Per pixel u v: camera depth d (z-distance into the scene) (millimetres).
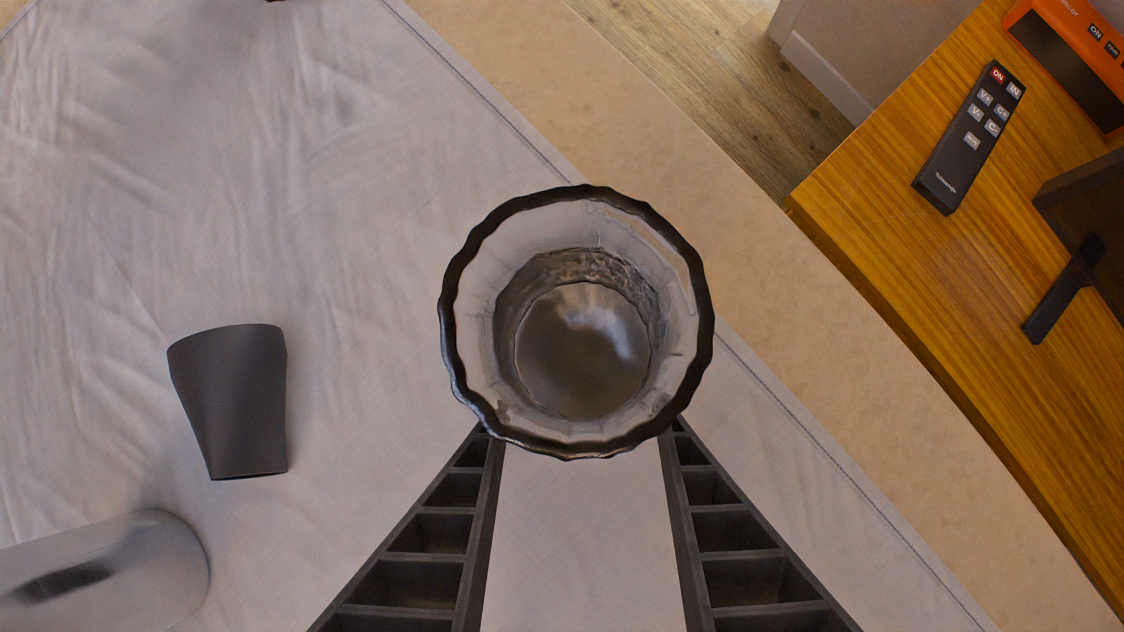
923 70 577
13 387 375
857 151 571
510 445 365
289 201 379
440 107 382
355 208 378
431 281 373
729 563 136
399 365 370
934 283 560
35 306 379
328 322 373
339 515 363
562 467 363
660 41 1165
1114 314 508
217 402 301
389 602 141
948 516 355
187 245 379
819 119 1146
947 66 577
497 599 358
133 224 381
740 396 364
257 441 318
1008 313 555
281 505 365
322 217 378
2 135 391
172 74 389
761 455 361
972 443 359
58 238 382
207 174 382
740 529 152
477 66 384
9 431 372
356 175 380
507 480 363
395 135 381
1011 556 352
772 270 370
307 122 383
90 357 375
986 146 551
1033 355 552
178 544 340
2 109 393
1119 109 518
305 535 363
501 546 360
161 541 328
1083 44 507
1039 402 548
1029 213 563
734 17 1166
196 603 348
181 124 386
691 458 180
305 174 380
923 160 569
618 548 359
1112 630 344
